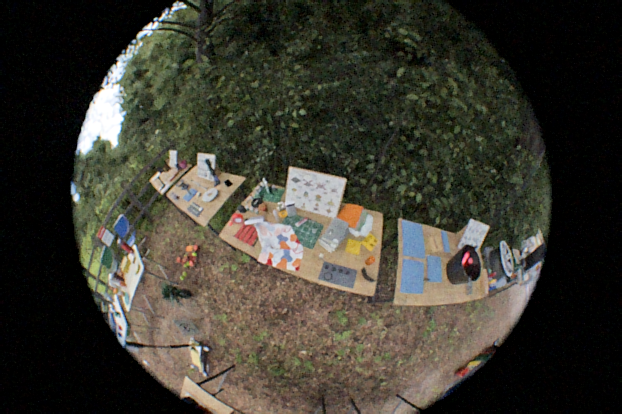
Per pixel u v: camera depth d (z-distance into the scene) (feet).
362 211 3.356
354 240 2.946
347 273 2.418
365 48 5.279
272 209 3.641
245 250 2.814
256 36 7.824
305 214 3.545
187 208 3.545
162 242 4.626
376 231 3.180
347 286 2.321
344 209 3.489
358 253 2.730
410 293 2.015
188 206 3.623
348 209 3.427
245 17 4.346
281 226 3.221
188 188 4.258
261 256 2.713
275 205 3.737
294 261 2.705
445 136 2.717
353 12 2.957
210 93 4.560
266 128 5.549
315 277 2.481
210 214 3.452
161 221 5.623
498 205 2.273
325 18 3.925
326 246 2.820
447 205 4.555
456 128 2.192
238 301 3.728
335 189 3.213
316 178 3.277
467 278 1.339
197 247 4.850
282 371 1.919
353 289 2.280
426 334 2.241
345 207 3.534
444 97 1.987
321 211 3.447
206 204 3.710
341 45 7.594
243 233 3.041
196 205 3.651
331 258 2.759
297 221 3.388
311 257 2.777
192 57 7.026
